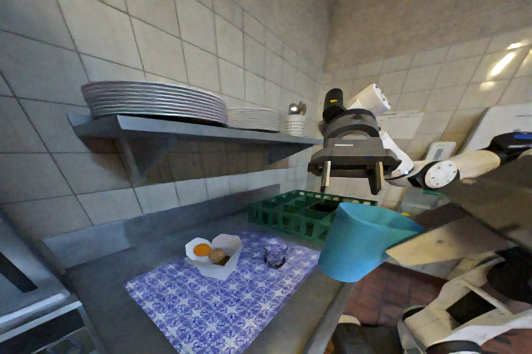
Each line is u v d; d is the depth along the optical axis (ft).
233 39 2.431
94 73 1.600
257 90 3.042
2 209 1.428
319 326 1.236
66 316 1.647
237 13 2.351
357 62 3.987
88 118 1.643
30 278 1.465
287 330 1.260
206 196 3.015
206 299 1.509
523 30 2.733
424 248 0.434
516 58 2.863
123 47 1.679
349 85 4.217
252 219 3.035
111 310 1.402
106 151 1.848
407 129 3.958
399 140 4.118
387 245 0.498
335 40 4.043
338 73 4.240
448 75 3.322
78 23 1.443
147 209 2.362
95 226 1.957
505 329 1.591
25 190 1.538
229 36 2.376
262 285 1.669
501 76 3.009
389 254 0.483
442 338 1.745
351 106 1.062
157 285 1.658
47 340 1.441
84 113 1.639
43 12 1.311
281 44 3.085
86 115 1.627
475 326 1.585
